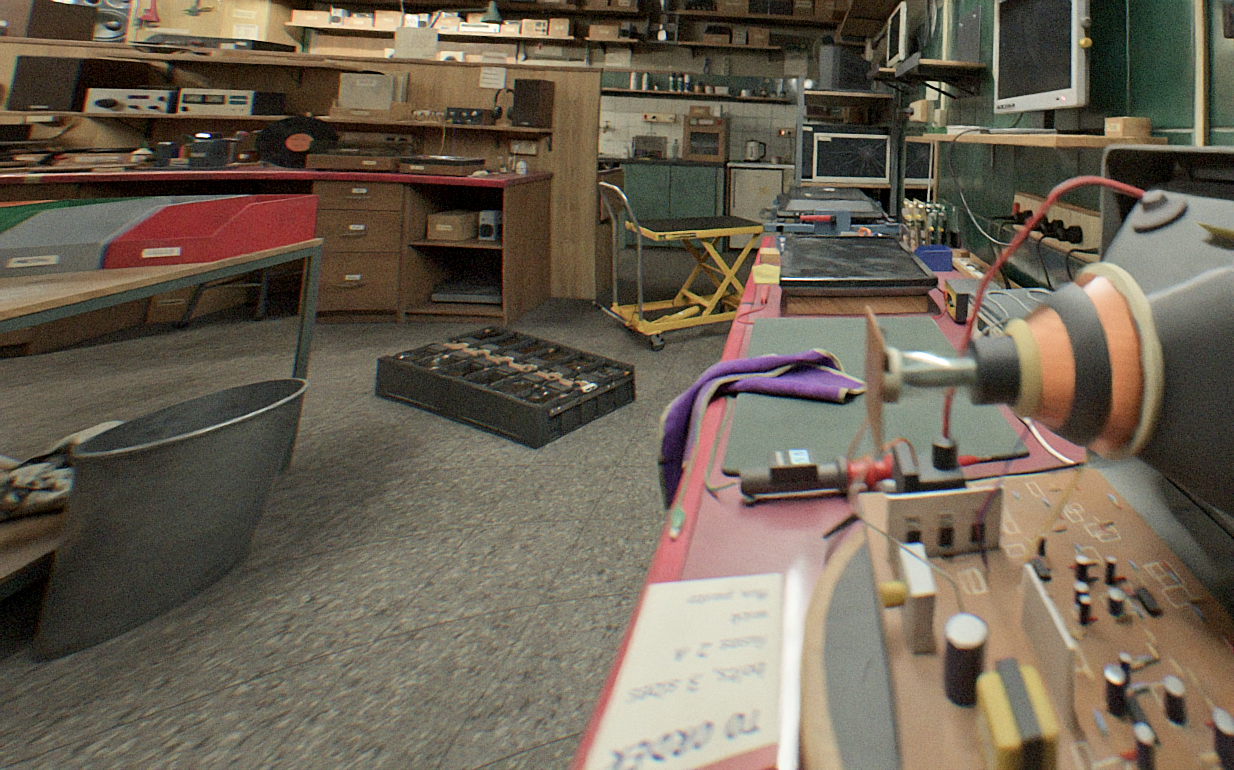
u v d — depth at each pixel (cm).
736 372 83.1
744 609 39.2
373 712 102.9
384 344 256.0
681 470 80.7
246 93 307.1
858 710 29.8
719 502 54.0
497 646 112.1
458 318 293.3
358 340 258.8
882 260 147.2
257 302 306.8
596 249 373.6
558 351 241.0
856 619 36.3
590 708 100.7
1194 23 89.3
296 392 139.2
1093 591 36.4
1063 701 27.4
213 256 145.5
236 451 129.8
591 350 280.2
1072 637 32.4
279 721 103.9
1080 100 101.3
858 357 97.2
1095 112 120.4
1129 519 44.8
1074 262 125.6
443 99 352.9
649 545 143.0
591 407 207.7
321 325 275.2
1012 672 26.4
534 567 131.6
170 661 116.7
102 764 103.0
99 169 259.8
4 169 261.0
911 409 78.1
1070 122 131.7
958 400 81.5
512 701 102.4
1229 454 30.2
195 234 155.1
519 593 124.1
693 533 48.6
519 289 314.7
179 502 125.2
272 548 139.2
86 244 140.6
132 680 114.7
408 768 95.0
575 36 588.3
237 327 272.8
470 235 313.8
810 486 56.0
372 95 323.1
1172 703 27.5
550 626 116.2
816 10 618.1
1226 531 44.5
